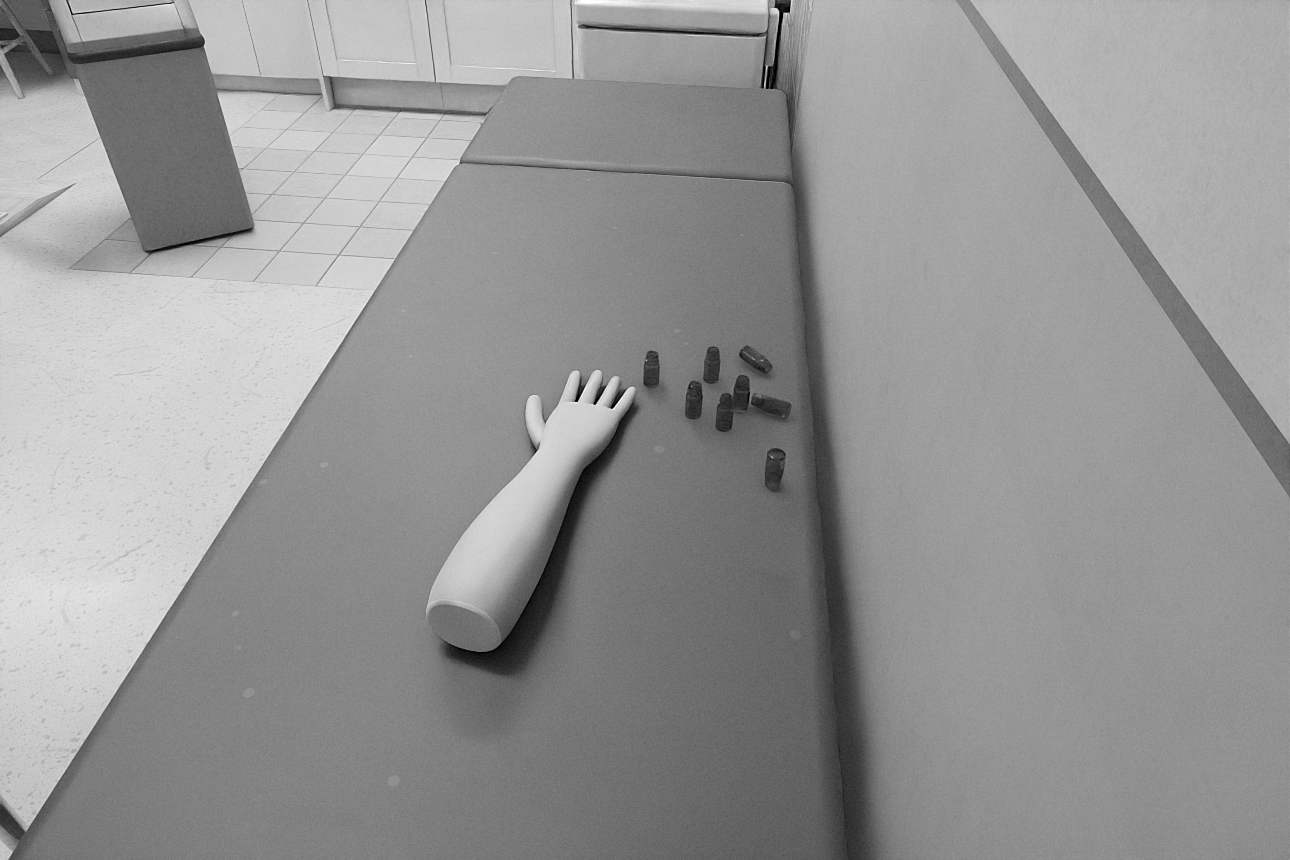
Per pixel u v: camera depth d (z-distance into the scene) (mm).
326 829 716
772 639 870
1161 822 343
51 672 1633
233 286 2699
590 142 1831
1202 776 319
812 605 905
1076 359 454
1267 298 304
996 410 570
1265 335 304
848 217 1264
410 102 3837
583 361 1227
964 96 705
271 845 706
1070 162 482
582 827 722
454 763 763
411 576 923
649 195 1641
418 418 1124
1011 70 594
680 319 1315
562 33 3528
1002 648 527
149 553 1861
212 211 2864
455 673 833
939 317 728
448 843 710
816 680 835
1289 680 277
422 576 923
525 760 766
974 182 659
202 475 2049
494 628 810
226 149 2782
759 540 972
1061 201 490
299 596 900
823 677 841
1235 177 328
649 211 1590
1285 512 285
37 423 2182
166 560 1847
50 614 1735
